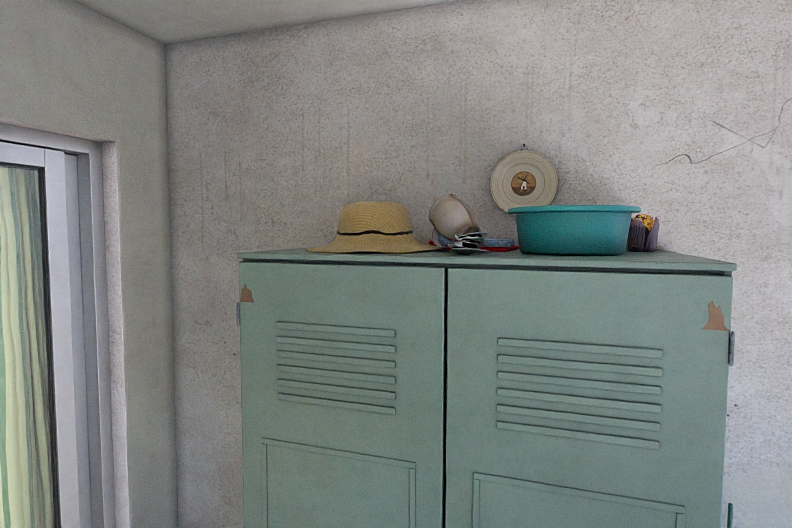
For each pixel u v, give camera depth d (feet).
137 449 4.862
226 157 4.931
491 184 4.043
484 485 2.789
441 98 4.190
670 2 3.598
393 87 4.321
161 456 5.169
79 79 4.179
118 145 4.570
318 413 3.110
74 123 4.145
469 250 2.919
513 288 2.668
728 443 3.654
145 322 4.924
